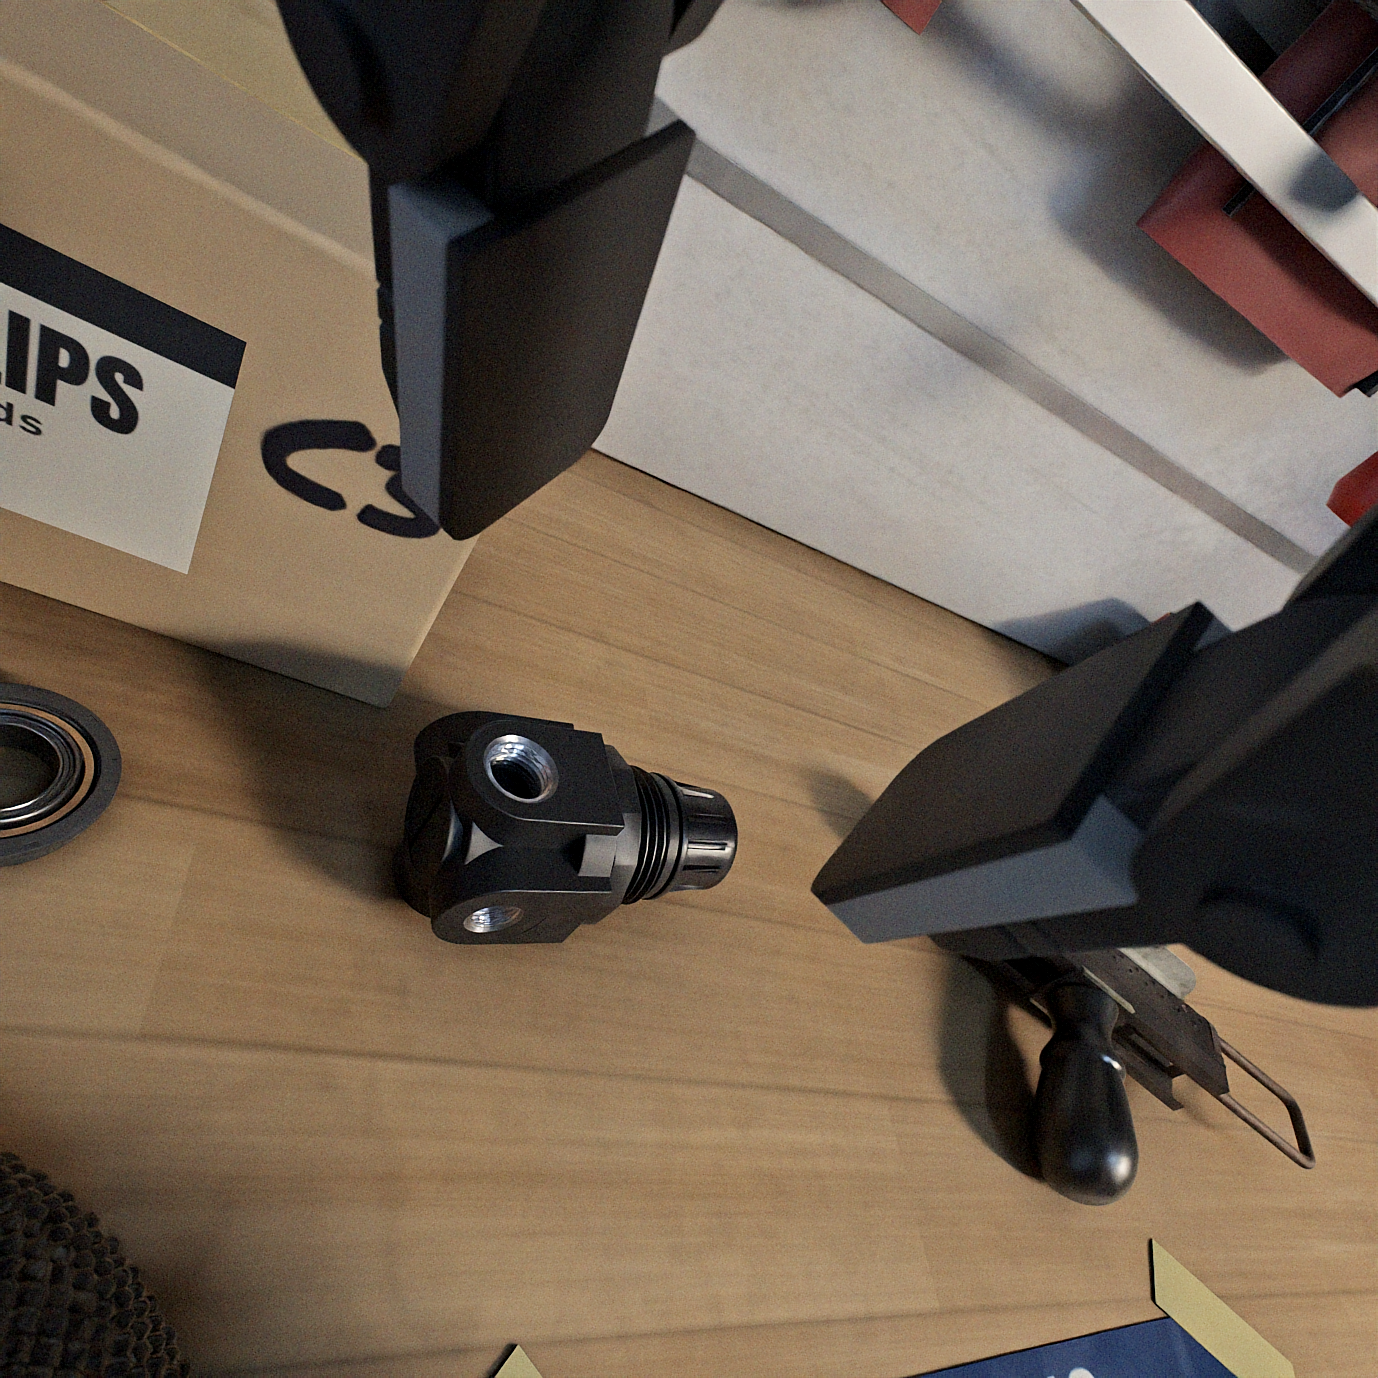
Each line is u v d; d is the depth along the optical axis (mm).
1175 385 333
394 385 78
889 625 371
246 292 130
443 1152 146
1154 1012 243
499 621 239
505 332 62
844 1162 188
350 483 155
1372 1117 326
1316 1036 343
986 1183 206
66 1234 86
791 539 372
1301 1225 261
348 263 128
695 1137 173
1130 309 307
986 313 302
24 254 125
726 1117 180
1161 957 256
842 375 314
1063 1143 206
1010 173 269
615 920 196
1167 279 301
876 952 236
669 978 194
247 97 141
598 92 52
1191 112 220
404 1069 152
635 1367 142
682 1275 155
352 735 190
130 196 121
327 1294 127
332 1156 137
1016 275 293
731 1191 170
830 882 78
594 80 51
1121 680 58
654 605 285
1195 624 58
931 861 61
